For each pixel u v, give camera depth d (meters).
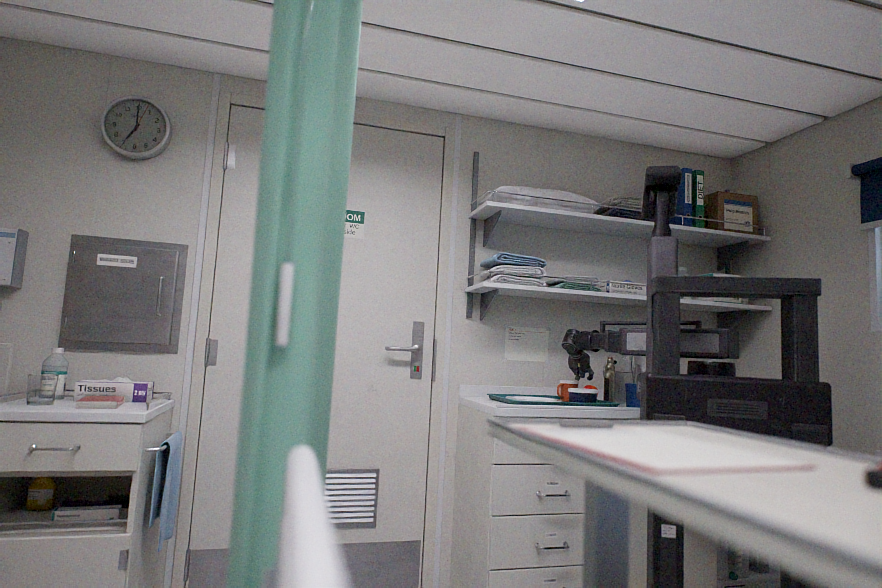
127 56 2.154
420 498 2.322
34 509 1.807
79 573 1.595
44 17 1.916
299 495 0.430
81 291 2.018
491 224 2.406
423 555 2.297
